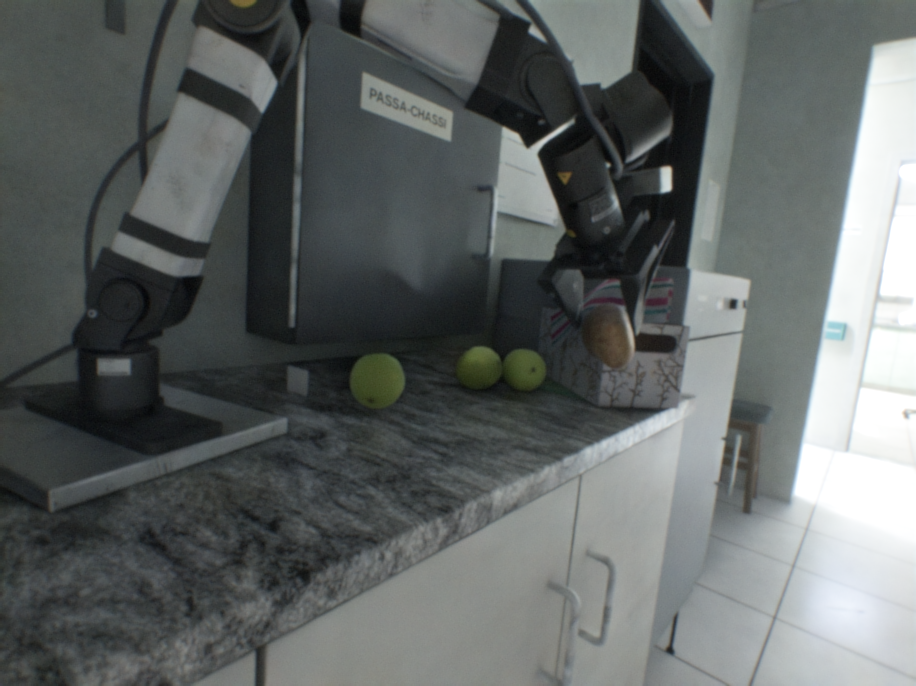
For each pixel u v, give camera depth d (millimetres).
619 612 748
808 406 2558
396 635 363
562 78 426
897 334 6171
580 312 579
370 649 344
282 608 268
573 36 1384
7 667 202
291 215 697
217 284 756
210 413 496
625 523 705
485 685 473
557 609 573
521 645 518
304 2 439
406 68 781
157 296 412
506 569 469
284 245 713
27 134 568
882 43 2294
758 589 1831
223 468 409
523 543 487
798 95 2519
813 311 2524
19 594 244
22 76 557
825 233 2475
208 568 278
